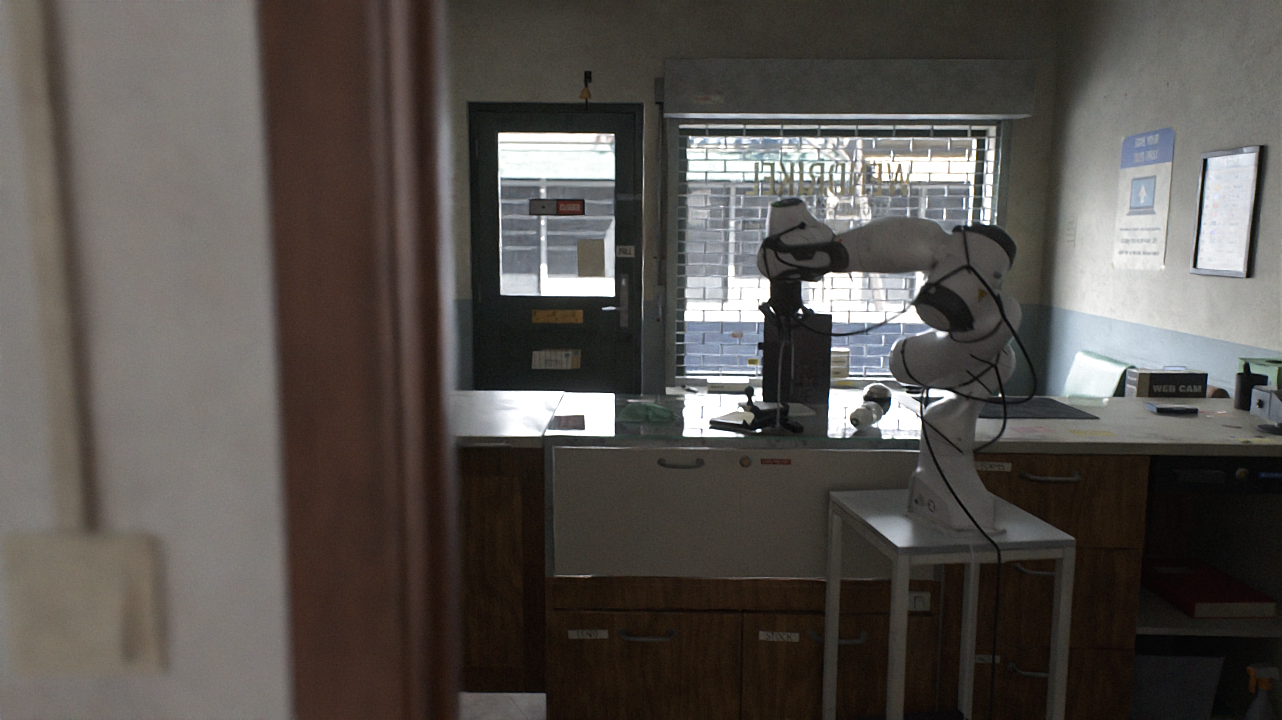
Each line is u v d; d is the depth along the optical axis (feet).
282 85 1.536
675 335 16.569
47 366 1.615
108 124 1.591
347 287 1.583
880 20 16.025
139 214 1.612
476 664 8.649
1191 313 12.048
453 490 1.880
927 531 6.146
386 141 1.588
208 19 1.565
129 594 1.679
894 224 5.540
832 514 6.989
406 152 1.648
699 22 16.050
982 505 6.129
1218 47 11.579
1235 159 11.165
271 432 1.665
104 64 1.577
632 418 8.022
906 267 5.512
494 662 8.645
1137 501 7.418
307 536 1.646
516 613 8.576
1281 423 7.624
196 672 1.731
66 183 1.595
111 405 1.660
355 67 1.531
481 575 8.526
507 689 8.658
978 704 7.672
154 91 1.583
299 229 1.570
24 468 1.678
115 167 1.601
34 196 1.574
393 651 1.679
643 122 16.439
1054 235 16.105
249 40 1.570
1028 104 15.348
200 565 1.702
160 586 1.708
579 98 16.246
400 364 1.643
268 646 1.723
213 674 1.731
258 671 1.730
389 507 1.641
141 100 1.585
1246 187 10.955
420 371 1.759
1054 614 6.162
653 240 16.586
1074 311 15.318
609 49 16.125
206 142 1.594
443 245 1.770
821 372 8.716
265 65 1.532
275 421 1.663
